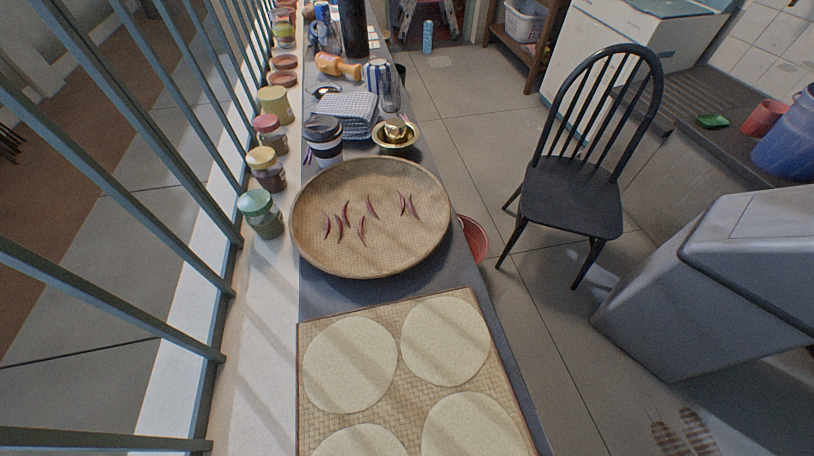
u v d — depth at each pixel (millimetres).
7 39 2757
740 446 1124
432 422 422
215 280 490
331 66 1023
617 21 1776
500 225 1790
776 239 759
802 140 1056
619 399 1223
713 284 901
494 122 2455
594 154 2008
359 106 817
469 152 2219
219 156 576
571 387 1252
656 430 1158
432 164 772
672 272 976
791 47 1418
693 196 1446
